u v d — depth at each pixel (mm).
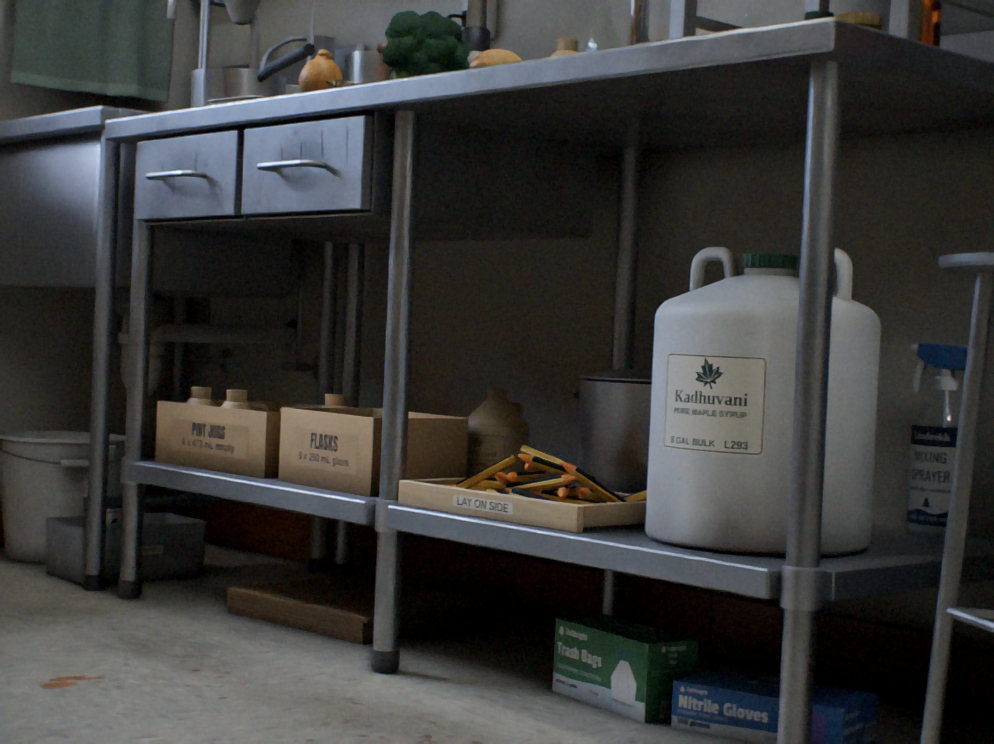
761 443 1921
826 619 2447
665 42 1914
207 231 3138
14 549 3296
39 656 2377
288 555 3481
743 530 1927
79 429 3632
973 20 2297
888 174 2397
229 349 3691
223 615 2780
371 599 2753
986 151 2278
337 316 3392
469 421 2699
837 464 1941
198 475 2706
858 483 1968
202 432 2783
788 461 1920
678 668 2149
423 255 3187
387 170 2385
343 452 2486
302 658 2445
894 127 2297
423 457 2490
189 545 3171
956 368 2188
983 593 2270
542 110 2279
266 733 1982
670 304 2016
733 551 1933
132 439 2899
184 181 2720
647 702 2122
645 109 2227
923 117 2189
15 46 3398
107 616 2723
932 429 2176
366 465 2439
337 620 2611
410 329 2359
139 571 2916
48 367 3574
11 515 3291
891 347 2388
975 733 2145
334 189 2409
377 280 3294
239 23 2900
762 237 2568
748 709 2044
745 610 2561
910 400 2363
